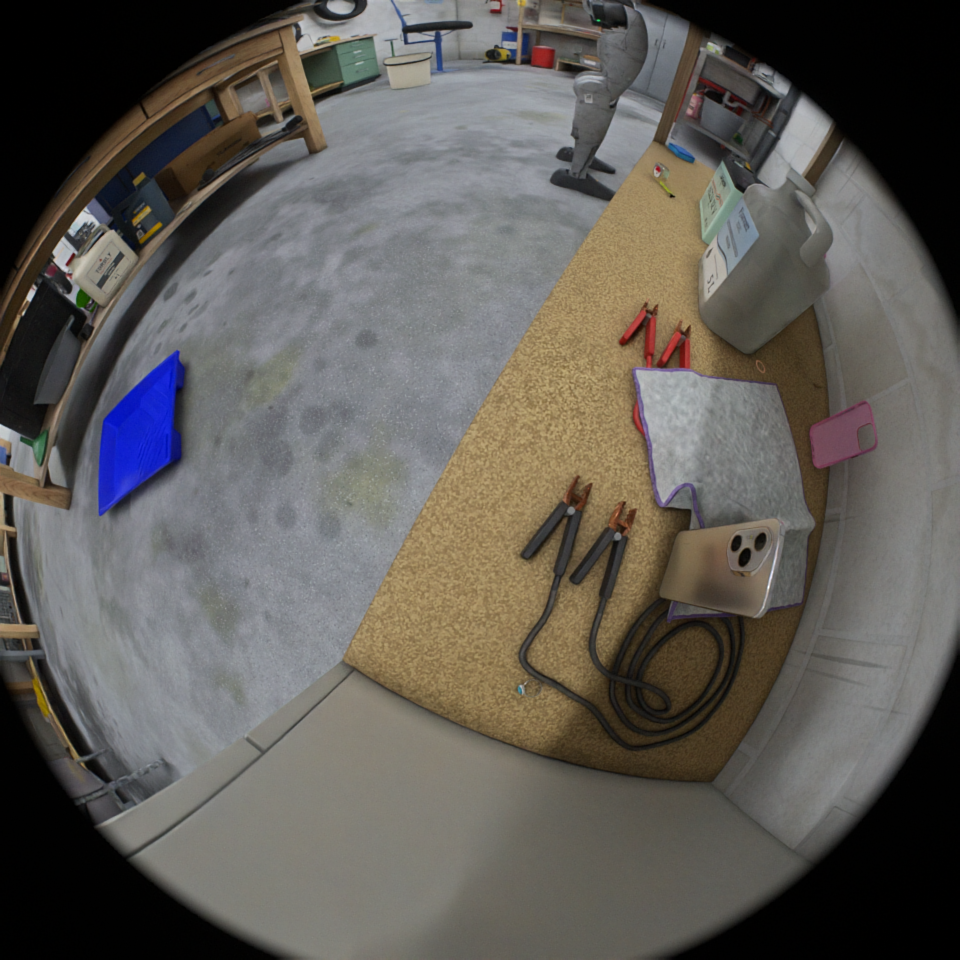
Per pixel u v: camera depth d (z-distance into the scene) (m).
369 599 0.467
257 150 0.528
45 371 0.293
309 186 0.676
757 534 0.188
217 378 0.540
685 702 0.286
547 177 0.656
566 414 0.348
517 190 0.637
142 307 0.618
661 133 0.497
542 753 0.281
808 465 0.338
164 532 0.482
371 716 0.236
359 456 0.506
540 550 0.323
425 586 0.317
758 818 0.121
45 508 0.485
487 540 0.325
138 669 0.416
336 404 0.522
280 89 0.806
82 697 0.342
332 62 0.691
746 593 0.179
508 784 0.210
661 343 0.367
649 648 0.302
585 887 0.081
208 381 0.540
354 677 0.287
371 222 0.613
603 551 0.322
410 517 0.489
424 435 0.511
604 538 0.307
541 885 0.085
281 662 0.445
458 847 0.115
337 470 0.502
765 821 0.106
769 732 0.230
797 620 0.296
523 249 0.586
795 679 0.247
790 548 0.312
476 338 0.542
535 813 0.173
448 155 0.687
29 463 0.534
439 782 0.183
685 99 0.502
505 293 0.561
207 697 0.421
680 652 0.299
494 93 0.917
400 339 0.543
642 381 0.338
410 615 0.312
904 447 0.149
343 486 0.497
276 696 0.432
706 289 0.353
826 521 0.320
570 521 0.311
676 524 0.326
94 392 0.564
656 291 0.384
